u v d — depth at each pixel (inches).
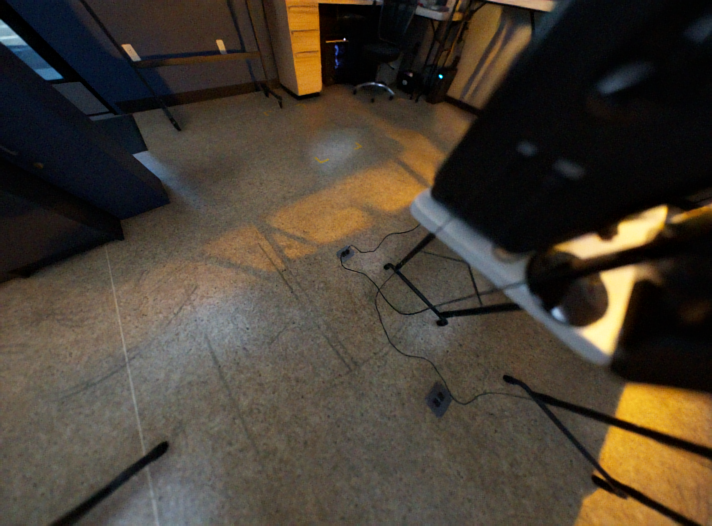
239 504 22.35
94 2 50.26
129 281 35.54
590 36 7.70
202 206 47.17
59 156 30.31
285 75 83.67
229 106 78.01
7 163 27.98
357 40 100.83
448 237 18.28
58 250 33.70
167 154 57.33
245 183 53.13
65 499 21.52
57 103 29.41
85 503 17.85
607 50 7.58
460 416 28.62
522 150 11.23
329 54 88.59
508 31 72.74
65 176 32.31
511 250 15.24
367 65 115.39
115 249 38.87
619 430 29.31
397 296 38.39
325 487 23.63
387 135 75.68
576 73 8.42
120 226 41.66
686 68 6.48
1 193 25.19
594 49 7.78
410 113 89.61
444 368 31.98
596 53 7.80
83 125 32.32
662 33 6.52
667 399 32.23
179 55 66.01
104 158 33.71
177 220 44.18
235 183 52.79
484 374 31.99
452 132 82.15
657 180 8.26
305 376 29.74
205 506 22.07
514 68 10.06
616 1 6.94
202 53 69.08
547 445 27.62
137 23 56.46
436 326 35.73
